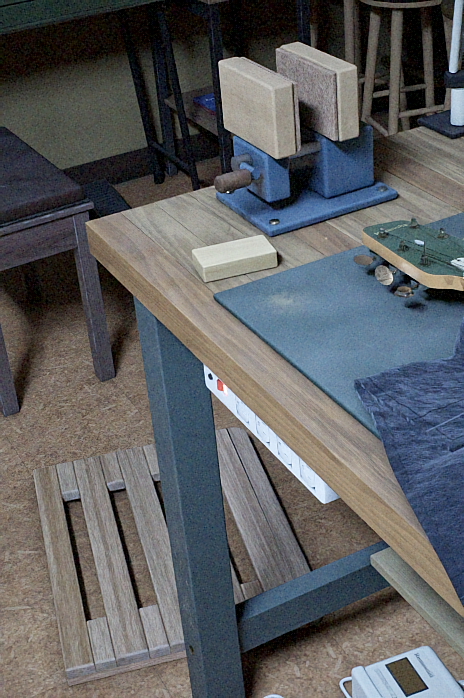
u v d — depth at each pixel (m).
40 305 3.223
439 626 1.761
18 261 2.591
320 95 1.383
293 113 1.341
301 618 1.897
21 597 2.201
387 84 3.973
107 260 1.449
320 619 2.076
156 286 1.315
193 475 1.630
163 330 1.498
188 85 3.917
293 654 2.015
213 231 1.429
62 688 1.994
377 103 4.315
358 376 1.101
